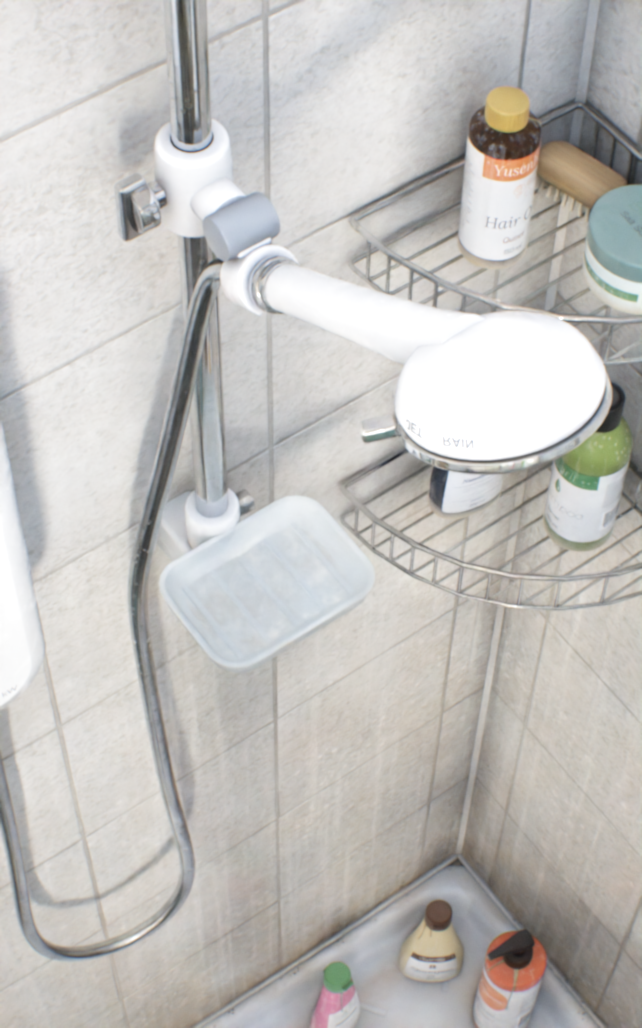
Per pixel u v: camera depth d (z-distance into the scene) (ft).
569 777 6.413
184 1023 7.198
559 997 7.383
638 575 5.320
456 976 7.536
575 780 6.381
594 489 4.784
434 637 6.048
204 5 3.110
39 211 3.548
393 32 3.811
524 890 7.310
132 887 5.983
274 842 6.436
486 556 5.857
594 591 5.594
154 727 4.716
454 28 3.922
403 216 4.303
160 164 3.381
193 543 4.354
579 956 7.164
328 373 4.575
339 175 4.045
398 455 5.023
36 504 4.210
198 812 5.884
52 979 6.121
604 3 4.128
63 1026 6.476
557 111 4.357
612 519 4.951
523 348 2.814
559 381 2.773
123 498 4.408
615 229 4.113
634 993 6.874
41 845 5.390
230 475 4.625
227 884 6.449
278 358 4.398
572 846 6.685
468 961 7.573
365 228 4.245
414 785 6.868
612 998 7.087
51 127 3.408
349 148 3.999
